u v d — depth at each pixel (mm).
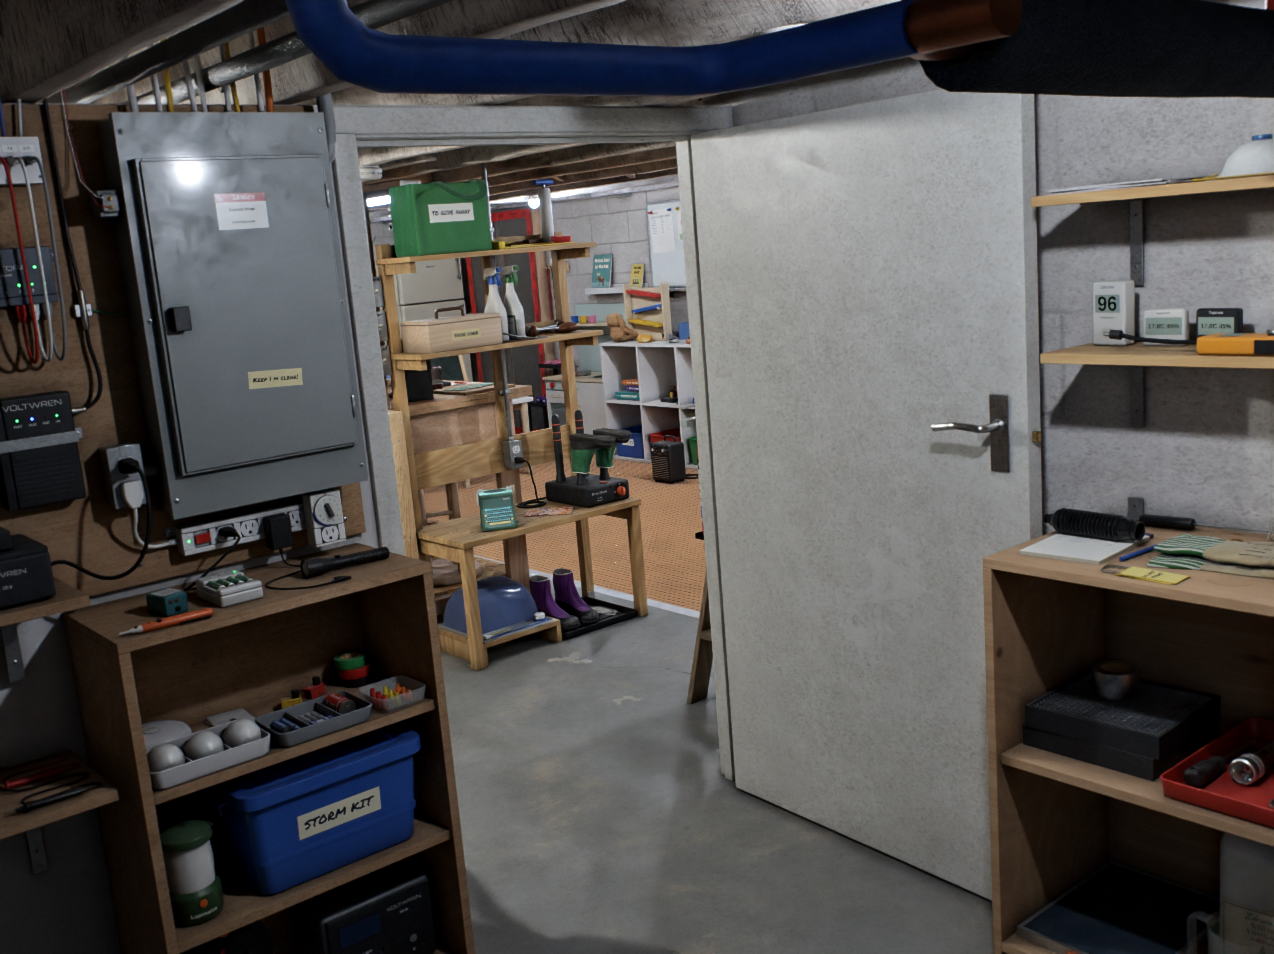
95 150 2079
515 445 4719
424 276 9659
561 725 3785
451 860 2373
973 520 2472
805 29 529
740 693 3160
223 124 2119
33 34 1846
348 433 2299
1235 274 2180
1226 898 2189
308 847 2184
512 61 504
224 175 2107
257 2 1617
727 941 2557
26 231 2022
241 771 2077
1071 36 541
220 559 2160
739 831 3022
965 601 2525
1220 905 2211
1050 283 2455
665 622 4715
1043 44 530
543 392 9331
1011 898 2347
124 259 2098
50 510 2086
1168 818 2454
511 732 3762
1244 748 2186
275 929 2427
